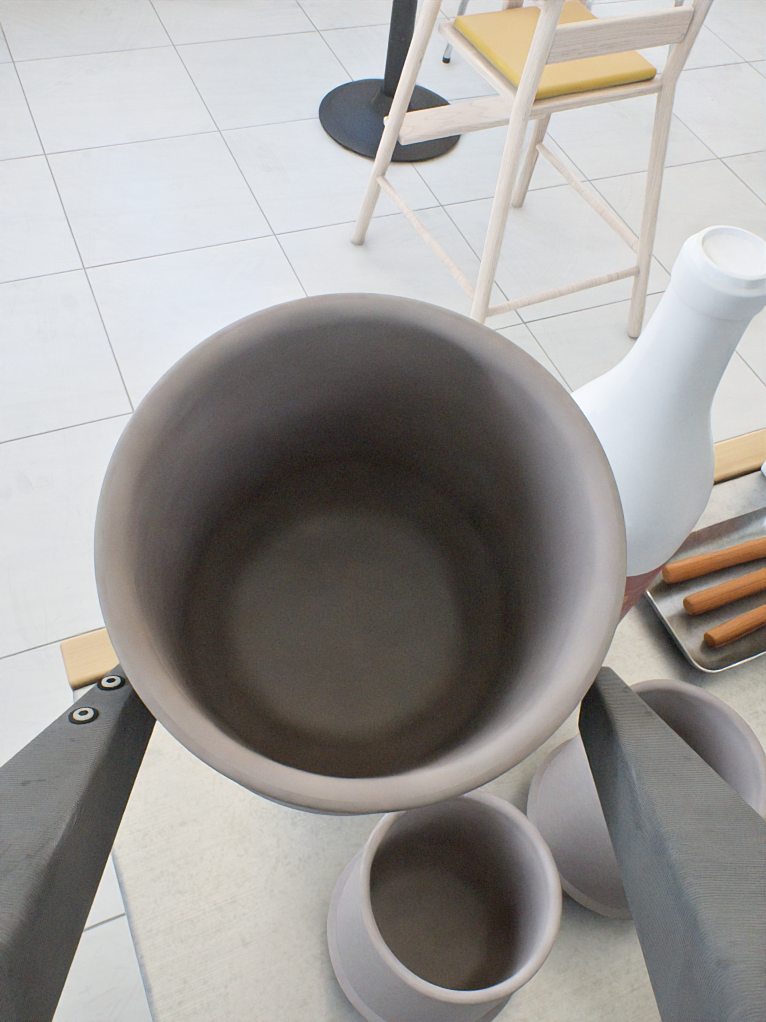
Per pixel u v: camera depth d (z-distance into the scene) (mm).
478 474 187
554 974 419
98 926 1212
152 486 141
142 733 138
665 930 103
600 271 2168
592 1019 410
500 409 152
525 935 368
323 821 449
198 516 187
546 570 166
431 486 218
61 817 106
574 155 2455
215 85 2460
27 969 93
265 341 138
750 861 102
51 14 2584
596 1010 412
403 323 140
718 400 1951
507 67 1546
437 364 151
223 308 1944
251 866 432
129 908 416
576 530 143
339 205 2204
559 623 149
